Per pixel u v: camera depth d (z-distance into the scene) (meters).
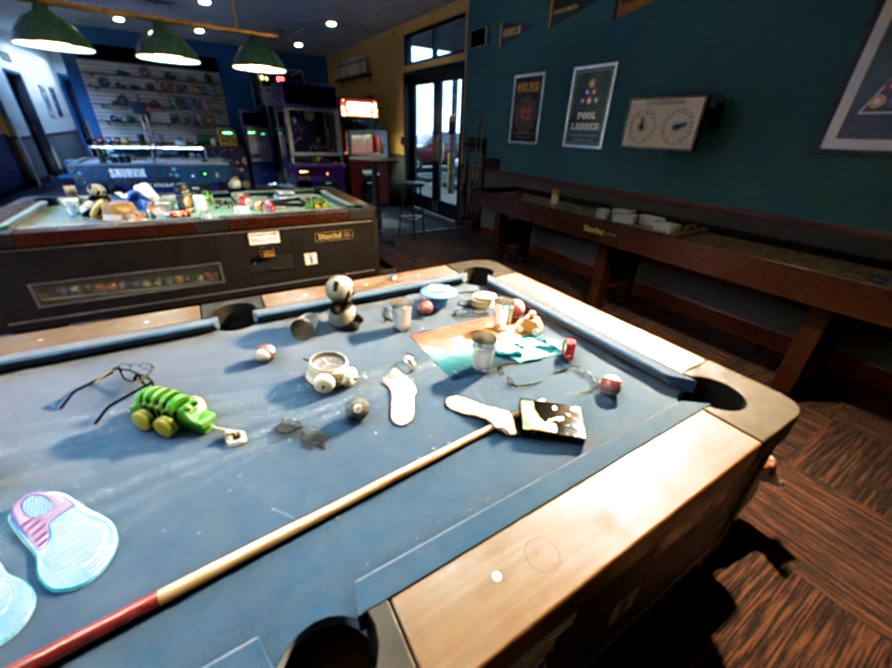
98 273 2.323
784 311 2.749
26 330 2.260
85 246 2.243
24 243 2.095
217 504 0.703
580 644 0.773
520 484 0.764
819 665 1.148
